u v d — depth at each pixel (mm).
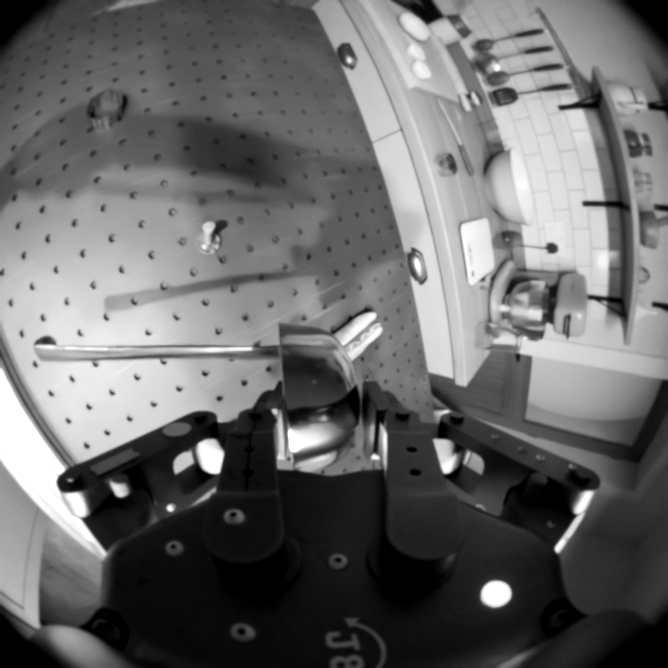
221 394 413
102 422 286
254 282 429
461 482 73
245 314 438
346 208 526
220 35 269
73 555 565
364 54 447
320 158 470
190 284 364
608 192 508
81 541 199
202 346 169
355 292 568
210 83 302
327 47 419
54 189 193
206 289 381
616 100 237
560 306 625
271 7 297
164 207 318
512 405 1527
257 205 411
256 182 402
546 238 806
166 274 338
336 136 484
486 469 61
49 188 186
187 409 378
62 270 231
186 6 187
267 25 315
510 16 321
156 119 269
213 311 392
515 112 625
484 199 746
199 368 387
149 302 327
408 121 494
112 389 306
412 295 693
